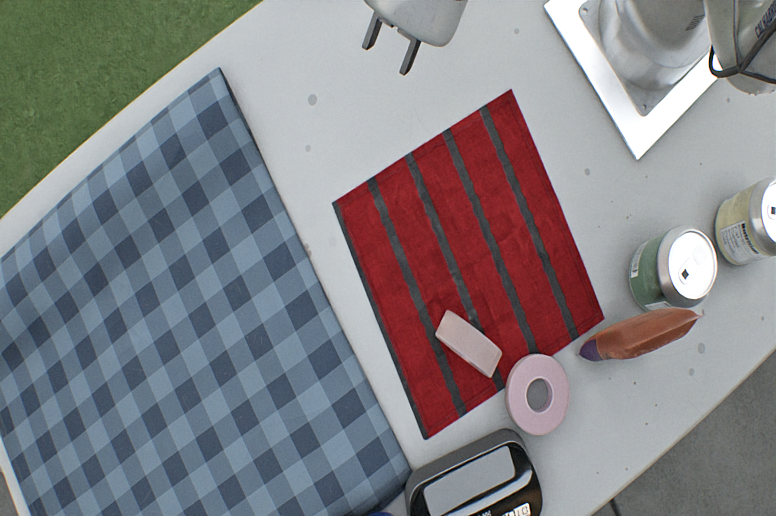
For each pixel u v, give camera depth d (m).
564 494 0.723
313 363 0.737
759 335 0.731
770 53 0.427
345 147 0.764
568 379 0.734
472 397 0.734
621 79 0.749
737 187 0.748
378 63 0.771
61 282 0.735
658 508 1.429
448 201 0.754
